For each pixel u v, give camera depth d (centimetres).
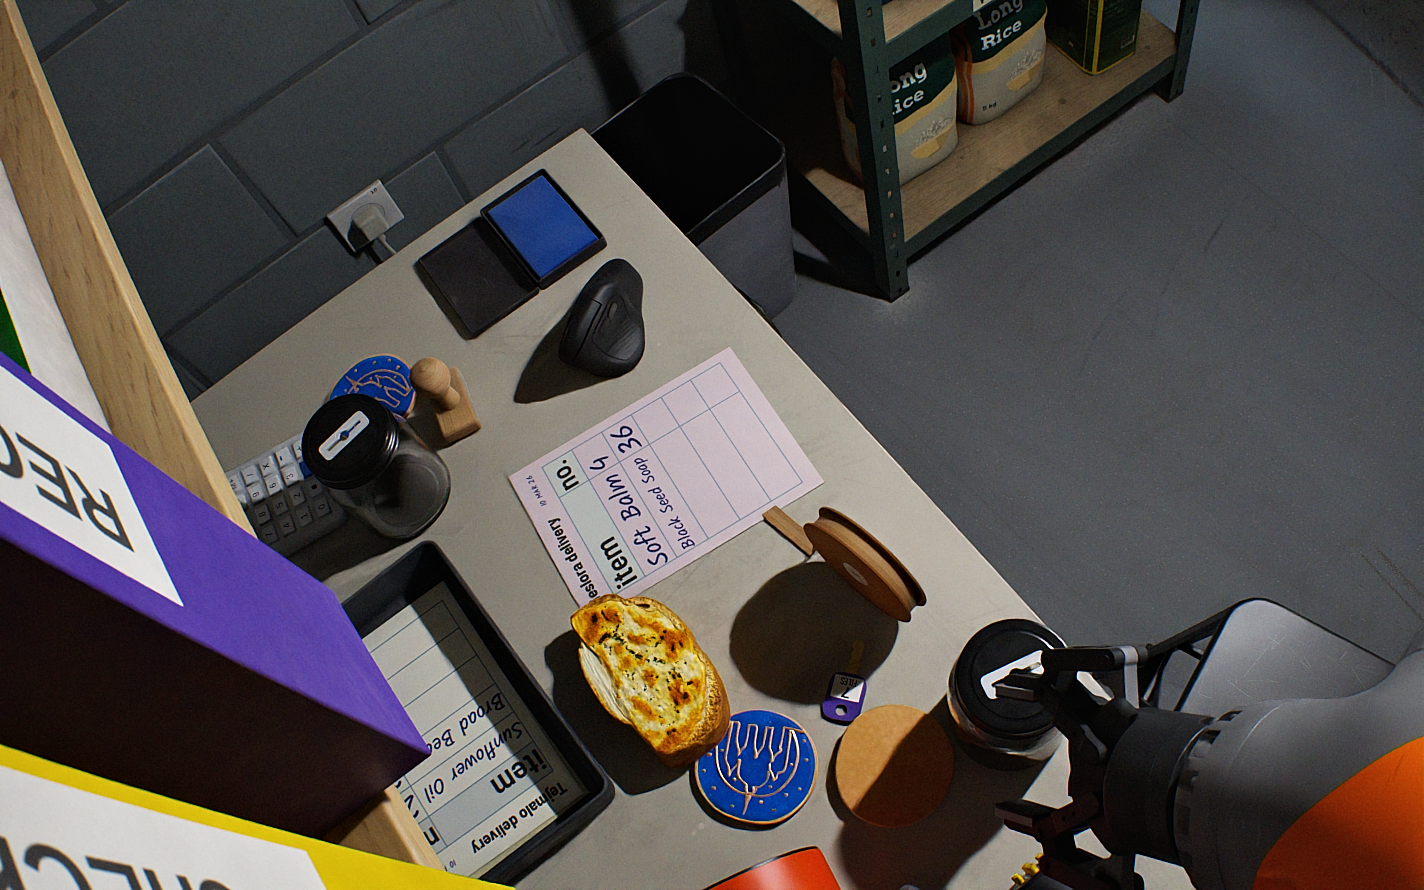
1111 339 174.8
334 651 33.1
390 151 149.1
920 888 77.2
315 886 20.6
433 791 84.9
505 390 99.9
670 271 102.5
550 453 96.4
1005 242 185.2
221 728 26.6
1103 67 179.8
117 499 24.6
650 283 102.3
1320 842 40.4
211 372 156.6
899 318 182.2
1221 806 46.4
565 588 91.1
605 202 107.1
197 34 119.2
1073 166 189.6
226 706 26.1
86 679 22.2
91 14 109.3
